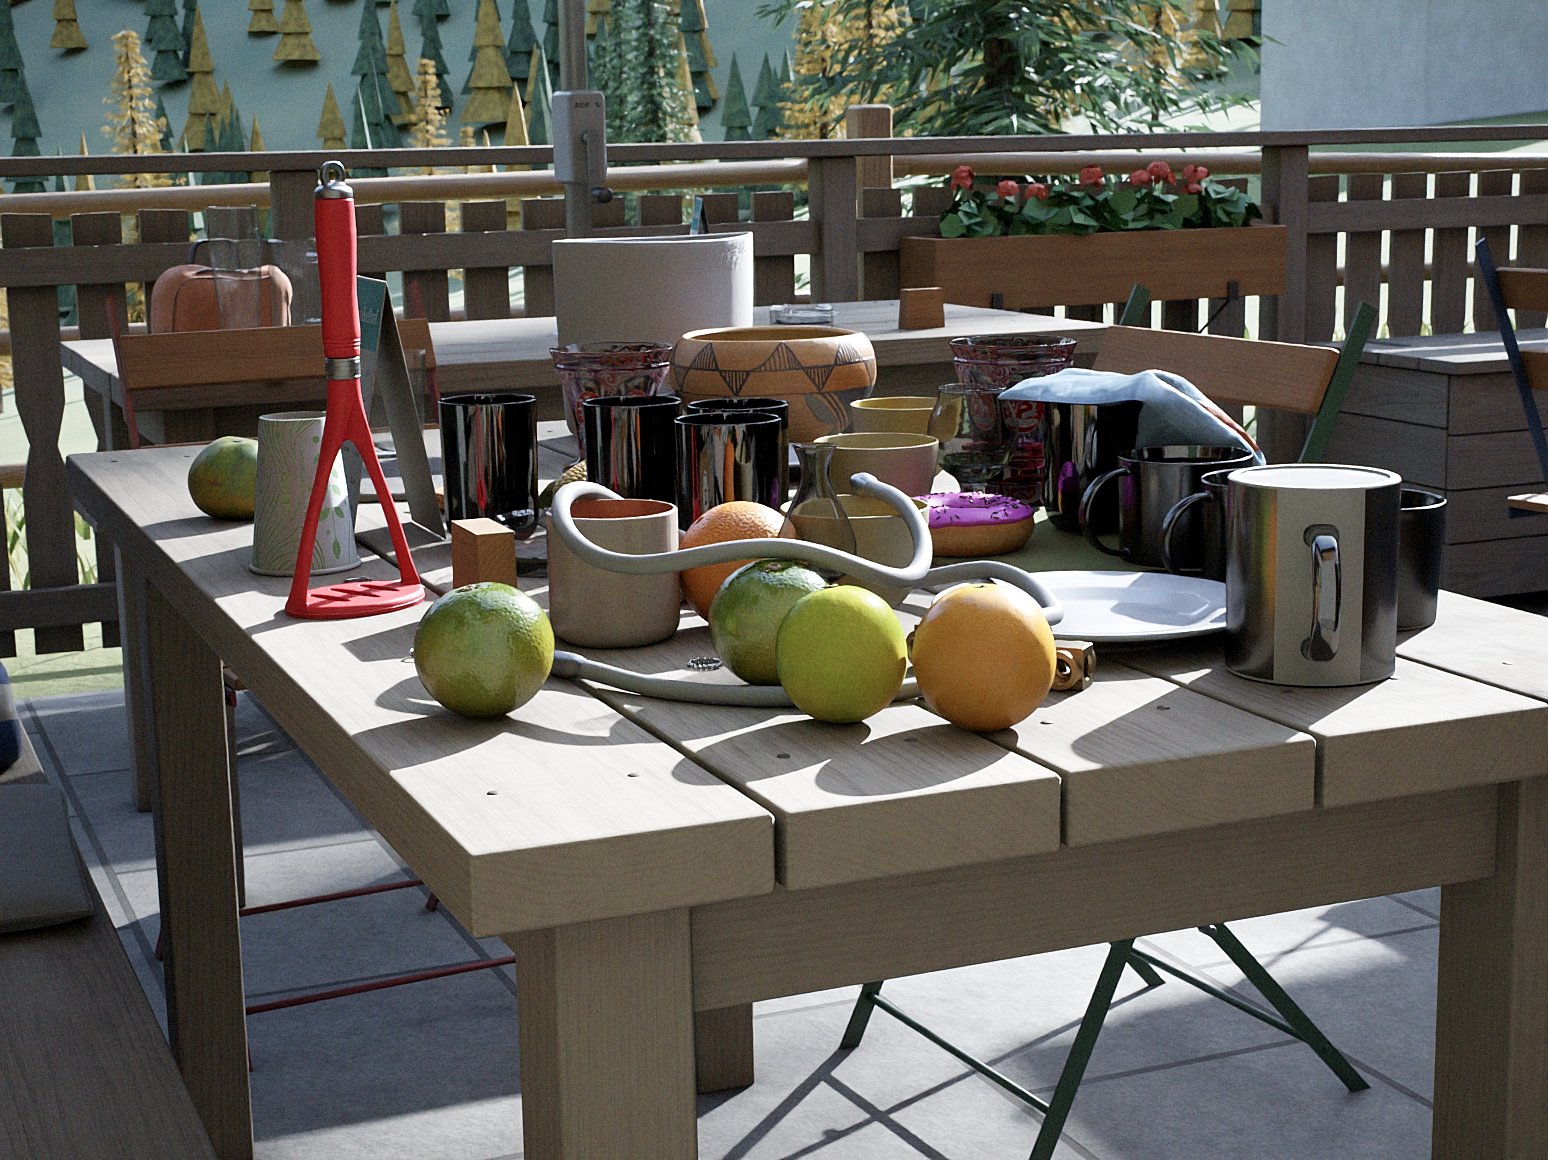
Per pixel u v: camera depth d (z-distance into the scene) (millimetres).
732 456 1598
